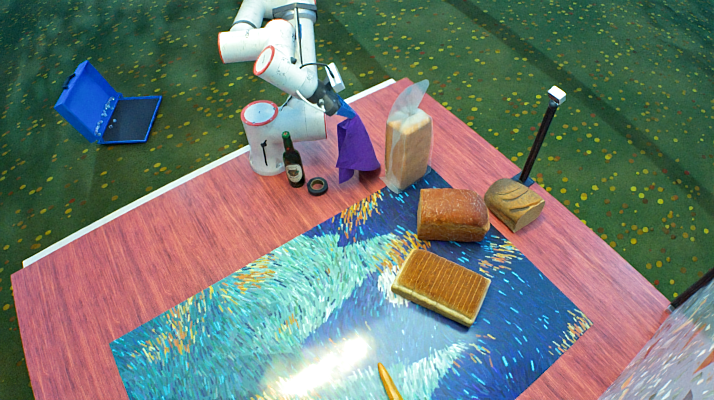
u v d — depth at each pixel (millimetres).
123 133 2557
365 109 1606
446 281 1074
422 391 982
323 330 1080
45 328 1064
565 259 1199
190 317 1099
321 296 1139
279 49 984
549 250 1219
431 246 1232
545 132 1194
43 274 1172
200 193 1364
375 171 1414
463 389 982
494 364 1017
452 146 1483
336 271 1186
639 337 1042
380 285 1158
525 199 1209
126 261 1206
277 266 1196
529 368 1007
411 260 1118
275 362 1028
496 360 1023
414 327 1083
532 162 1288
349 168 1286
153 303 1124
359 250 1227
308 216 1305
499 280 1161
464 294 1051
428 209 1156
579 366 1005
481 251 1219
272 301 1130
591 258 1199
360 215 1303
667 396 541
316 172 1414
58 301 1118
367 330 1079
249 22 1088
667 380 605
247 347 1051
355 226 1278
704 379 467
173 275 1179
